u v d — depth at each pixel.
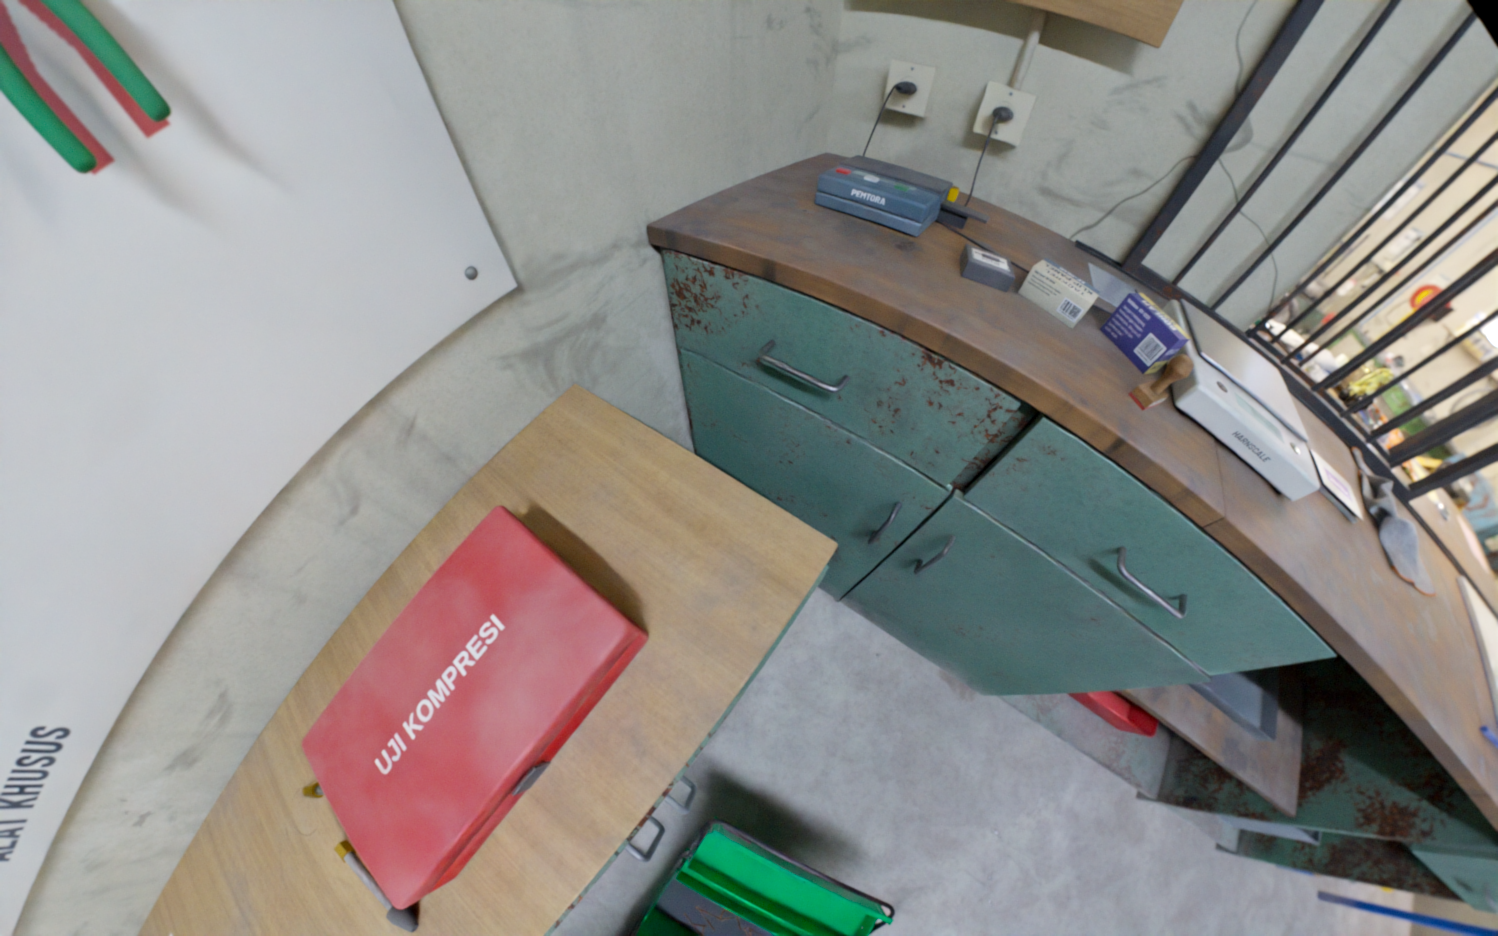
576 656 0.277
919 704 1.027
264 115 0.099
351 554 0.340
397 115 0.161
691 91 0.343
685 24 0.270
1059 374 0.302
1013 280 0.349
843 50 0.446
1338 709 0.362
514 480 0.442
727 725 1.023
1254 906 0.513
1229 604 0.269
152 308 0.101
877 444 0.519
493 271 0.312
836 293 0.370
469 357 0.359
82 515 0.096
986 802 0.877
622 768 0.301
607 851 0.267
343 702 0.249
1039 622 0.555
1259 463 0.237
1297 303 1.829
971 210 0.415
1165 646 0.379
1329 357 0.336
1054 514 0.390
